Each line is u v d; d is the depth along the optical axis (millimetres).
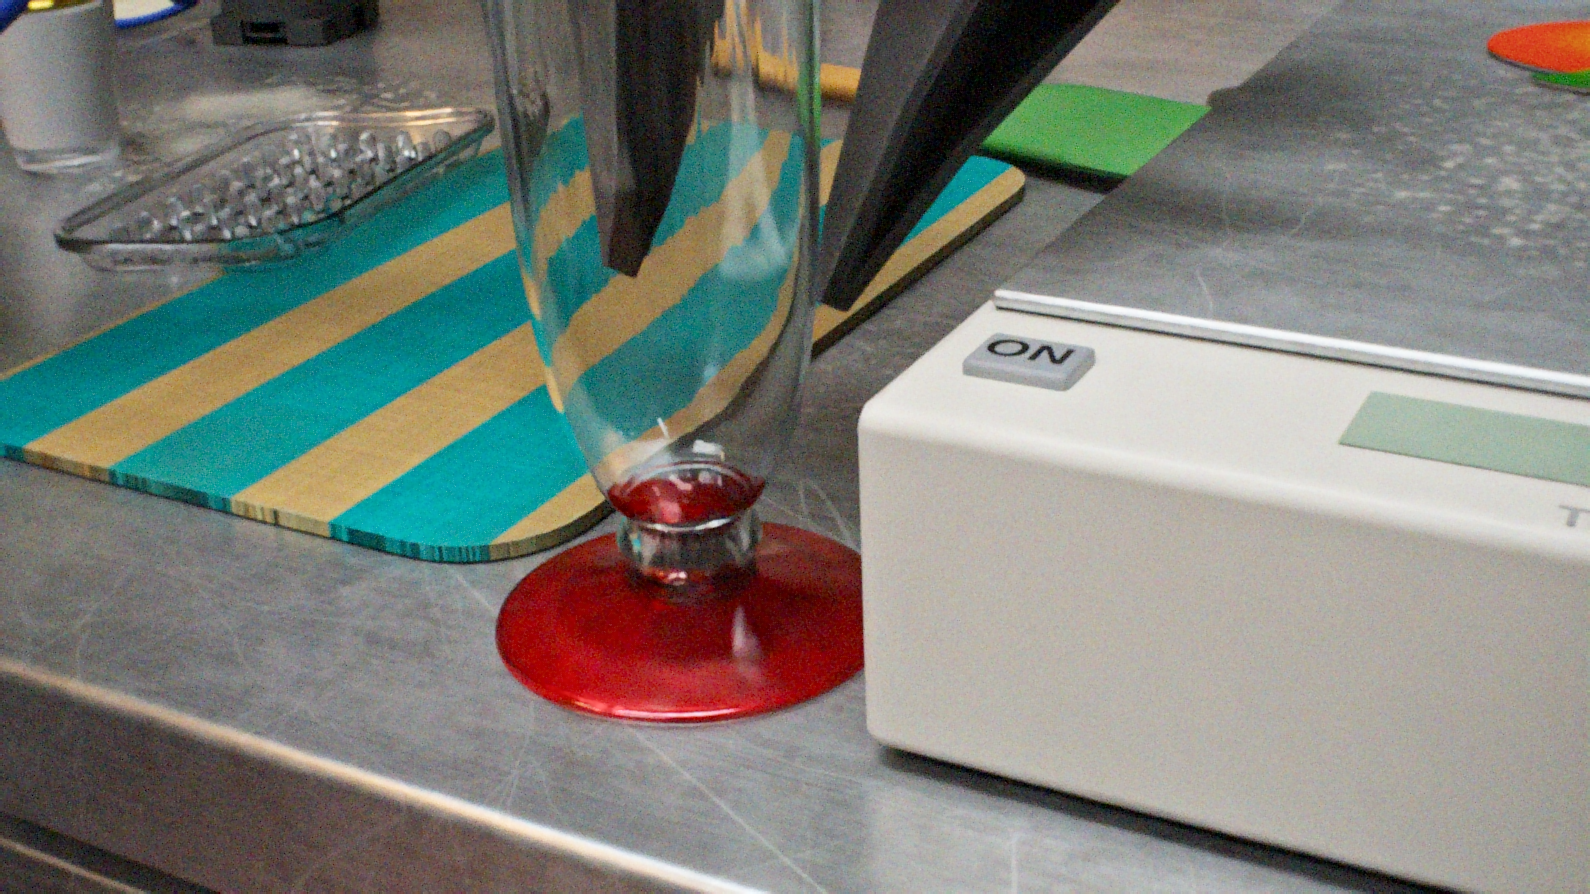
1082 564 300
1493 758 280
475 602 393
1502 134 413
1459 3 520
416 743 348
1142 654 301
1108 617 302
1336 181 388
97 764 375
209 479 439
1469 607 273
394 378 487
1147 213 375
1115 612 301
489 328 515
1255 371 315
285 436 458
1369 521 275
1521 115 425
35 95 654
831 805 327
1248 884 303
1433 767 285
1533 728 275
